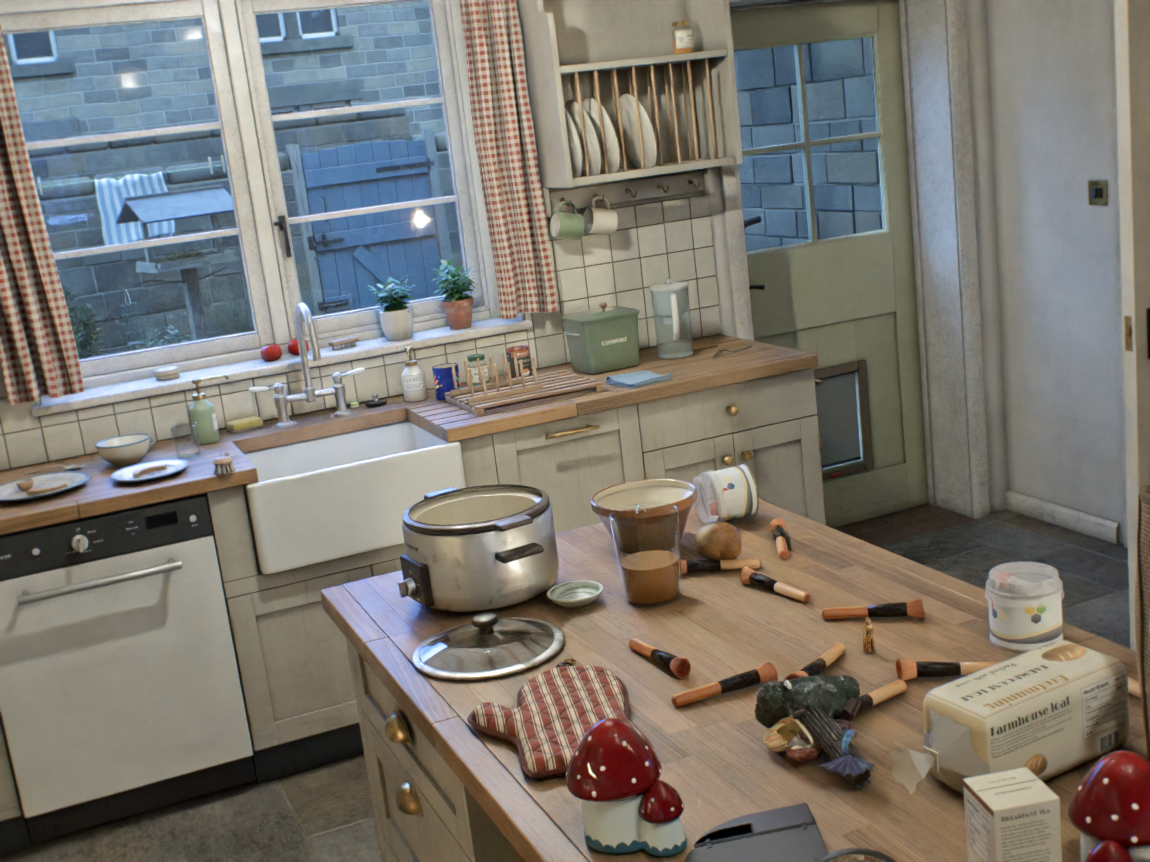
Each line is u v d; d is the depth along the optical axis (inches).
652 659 80.34
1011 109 196.86
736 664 78.71
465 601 90.53
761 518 105.15
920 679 73.92
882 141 206.30
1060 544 195.92
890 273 210.48
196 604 142.39
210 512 141.92
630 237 180.90
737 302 188.32
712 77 175.53
